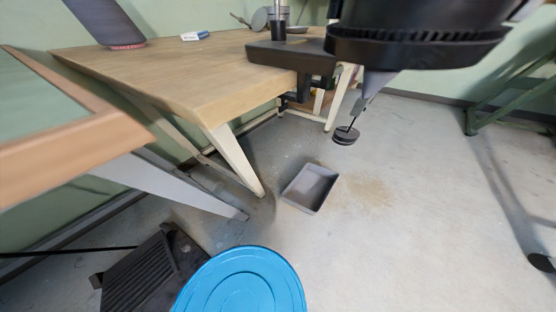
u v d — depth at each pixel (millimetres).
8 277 527
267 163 920
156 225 664
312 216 684
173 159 786
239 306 307
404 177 831
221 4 575
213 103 147
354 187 790
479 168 869
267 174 859
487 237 612
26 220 491
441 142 1038
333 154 968
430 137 1078
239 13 642
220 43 389
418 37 117
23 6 313
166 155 743
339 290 504
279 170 879
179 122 702
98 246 608
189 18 526
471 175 835
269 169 885
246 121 1071
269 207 717
